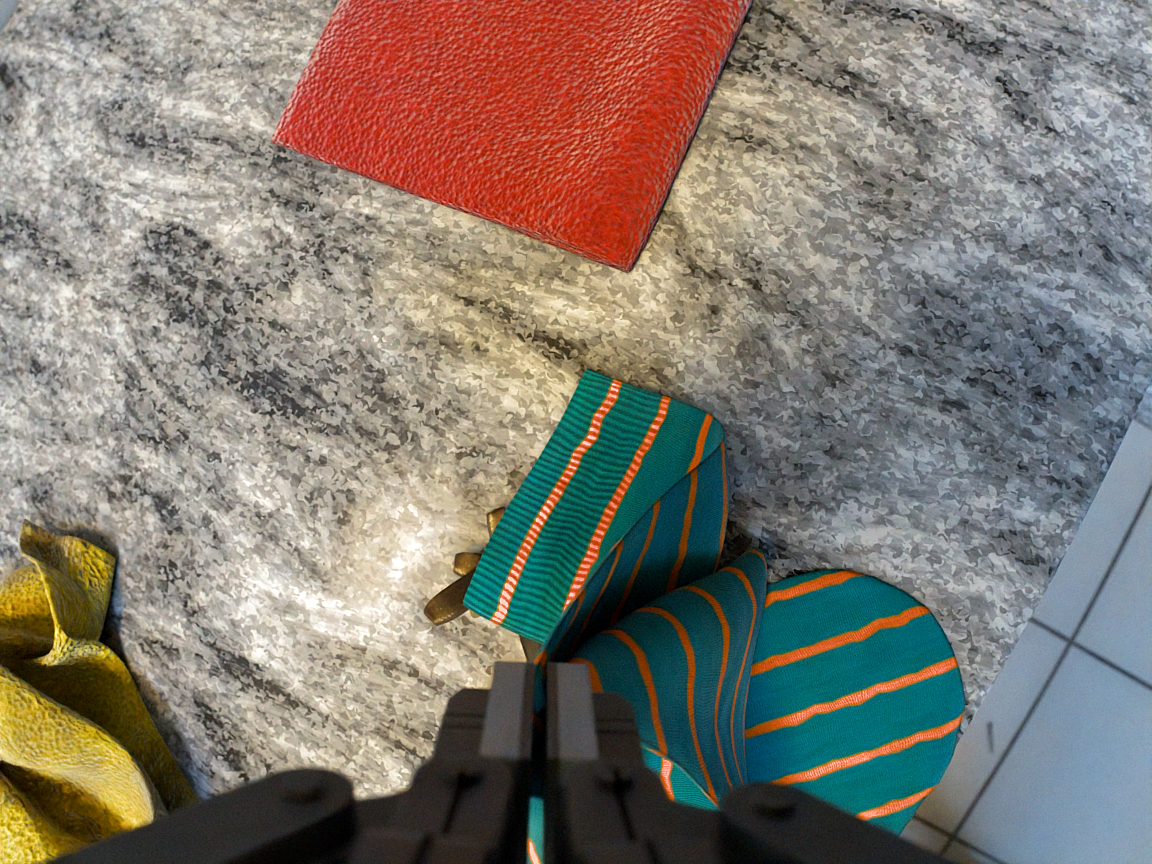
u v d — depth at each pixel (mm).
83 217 328
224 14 320
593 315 281
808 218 269
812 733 257
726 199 274
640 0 277
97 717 311
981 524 252
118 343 320
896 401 260
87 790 302
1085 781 979
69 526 320
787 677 260
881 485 259
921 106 263
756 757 260
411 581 289
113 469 317
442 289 293
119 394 318
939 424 257
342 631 293
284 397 303
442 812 90
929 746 249
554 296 284
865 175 265
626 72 273
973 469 254
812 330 267
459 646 284
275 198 309
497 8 289
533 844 163
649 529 205
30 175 336
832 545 262
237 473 305
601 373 280
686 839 86
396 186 295
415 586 289
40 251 332
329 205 304
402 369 294
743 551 267
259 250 309
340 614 294
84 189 329
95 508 318
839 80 269
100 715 311
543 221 278
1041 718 997
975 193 258
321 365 301
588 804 93
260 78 314
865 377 262
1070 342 249
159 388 314
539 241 287
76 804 302
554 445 278
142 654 310
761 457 268
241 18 318
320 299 302
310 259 304
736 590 226
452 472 288
